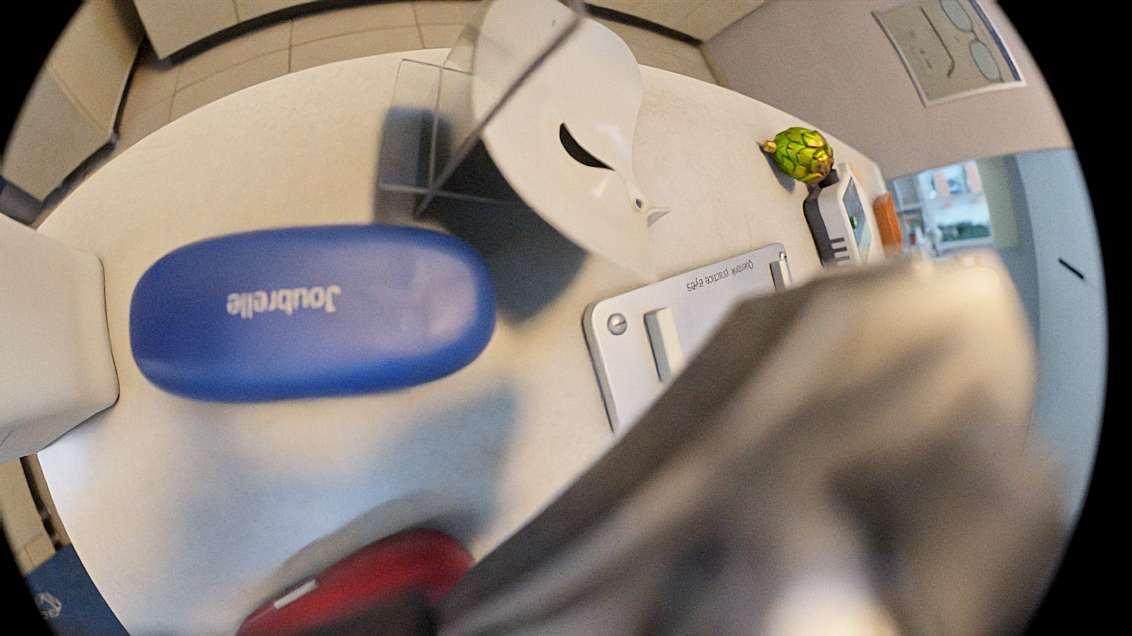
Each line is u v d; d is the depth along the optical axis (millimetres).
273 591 112
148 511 83
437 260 117
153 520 84
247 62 597
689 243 228
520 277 175
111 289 79
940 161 639
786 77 1160
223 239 86
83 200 58
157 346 71
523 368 174
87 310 61
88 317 62
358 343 105
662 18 1169
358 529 136
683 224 227
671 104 234
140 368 68
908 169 818
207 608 89
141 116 419
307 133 129
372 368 107
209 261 81
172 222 98
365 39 769
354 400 140
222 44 530
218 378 83
